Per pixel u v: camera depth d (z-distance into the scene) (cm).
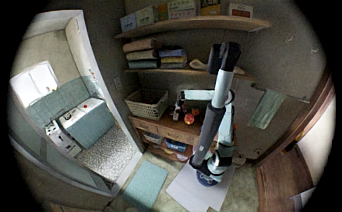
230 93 29.2
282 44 34.3
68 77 130.5
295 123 52.5
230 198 76.8
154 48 56.7
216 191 44.3
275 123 65.5
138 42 54.0
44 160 30.0
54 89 110.8
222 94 18.9
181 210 74.6
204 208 72.9
